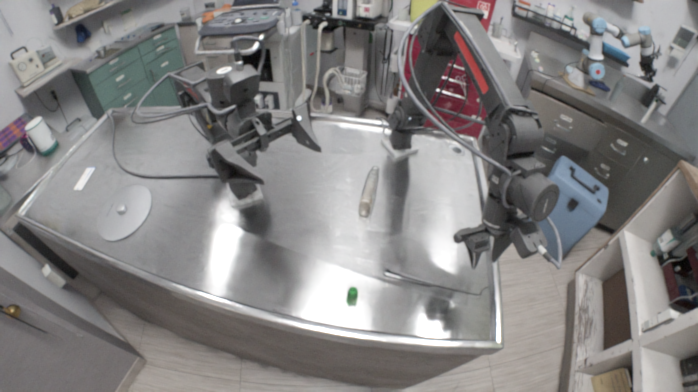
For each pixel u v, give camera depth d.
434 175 0.763
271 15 1.482
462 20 0.397
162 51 1.942
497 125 0.368
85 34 1.492
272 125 0.432
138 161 0.774
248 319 0.522
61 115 1.596
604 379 0.850
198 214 0.653
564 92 1.240
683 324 0.509
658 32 1.000
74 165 0.765
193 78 0.554
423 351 0.497
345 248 0.614
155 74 2.020
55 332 0.622
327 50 1.917
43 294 0.666
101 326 0.994
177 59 2.172
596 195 1.228
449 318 0.515
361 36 1.792
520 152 0.372
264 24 1.406
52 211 0.627
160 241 0.598
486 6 1.258
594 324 1.121
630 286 0.845
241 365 1.181
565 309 1.352
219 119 0.453
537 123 0.360
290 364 0.965
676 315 0.574
